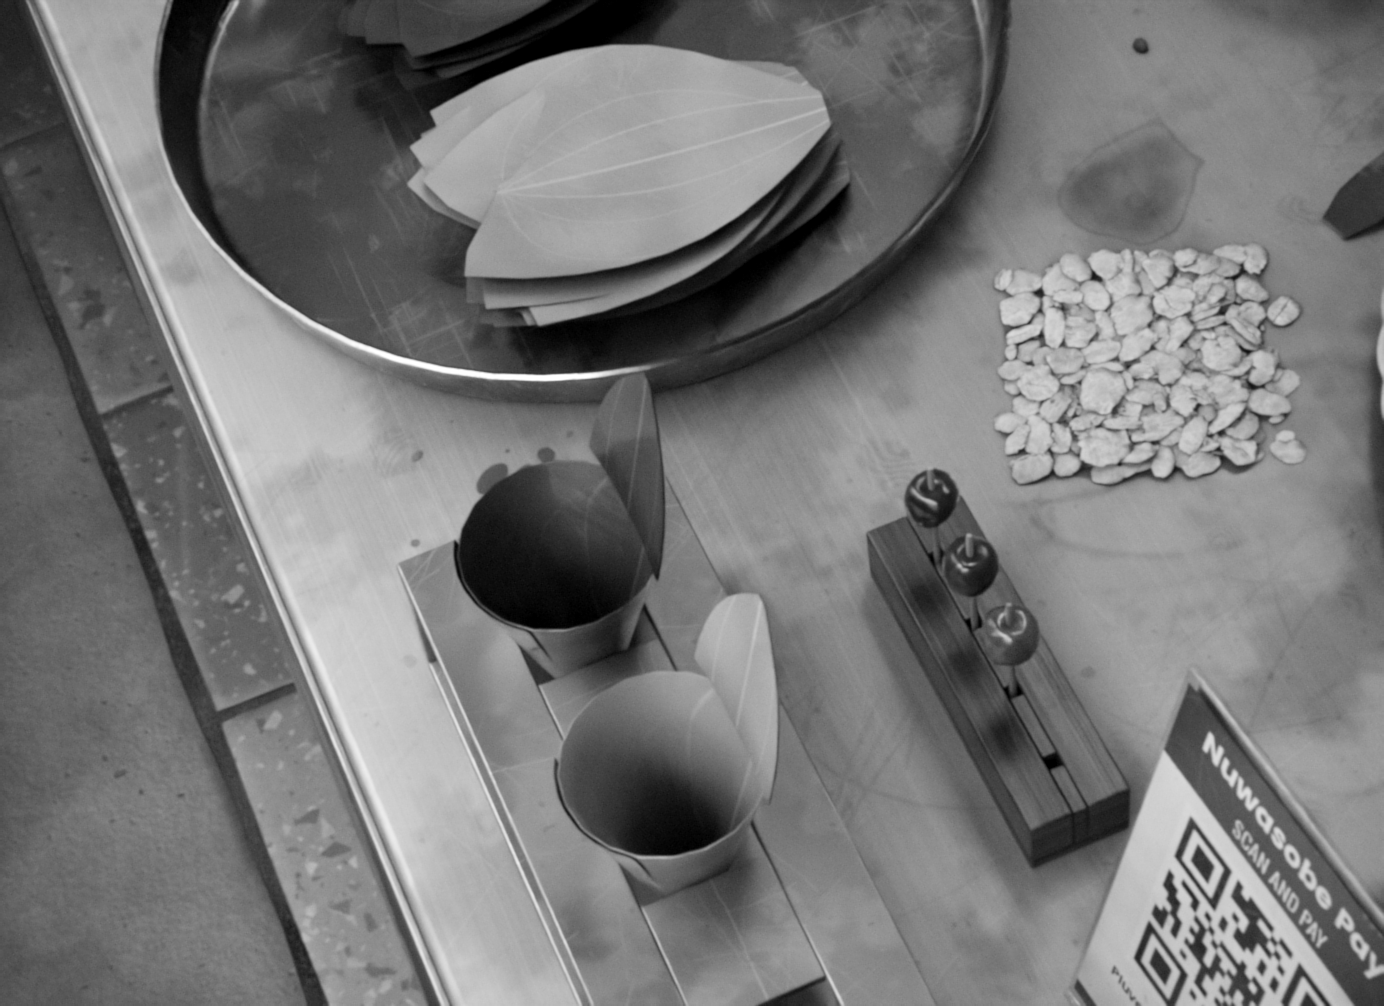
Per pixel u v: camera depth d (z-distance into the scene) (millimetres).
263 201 1145
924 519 980
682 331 1095
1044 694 978
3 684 2064
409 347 1103
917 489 978
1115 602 1021
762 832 924
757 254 1098
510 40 1142
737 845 909
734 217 1081
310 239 1133
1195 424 1048
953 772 994
